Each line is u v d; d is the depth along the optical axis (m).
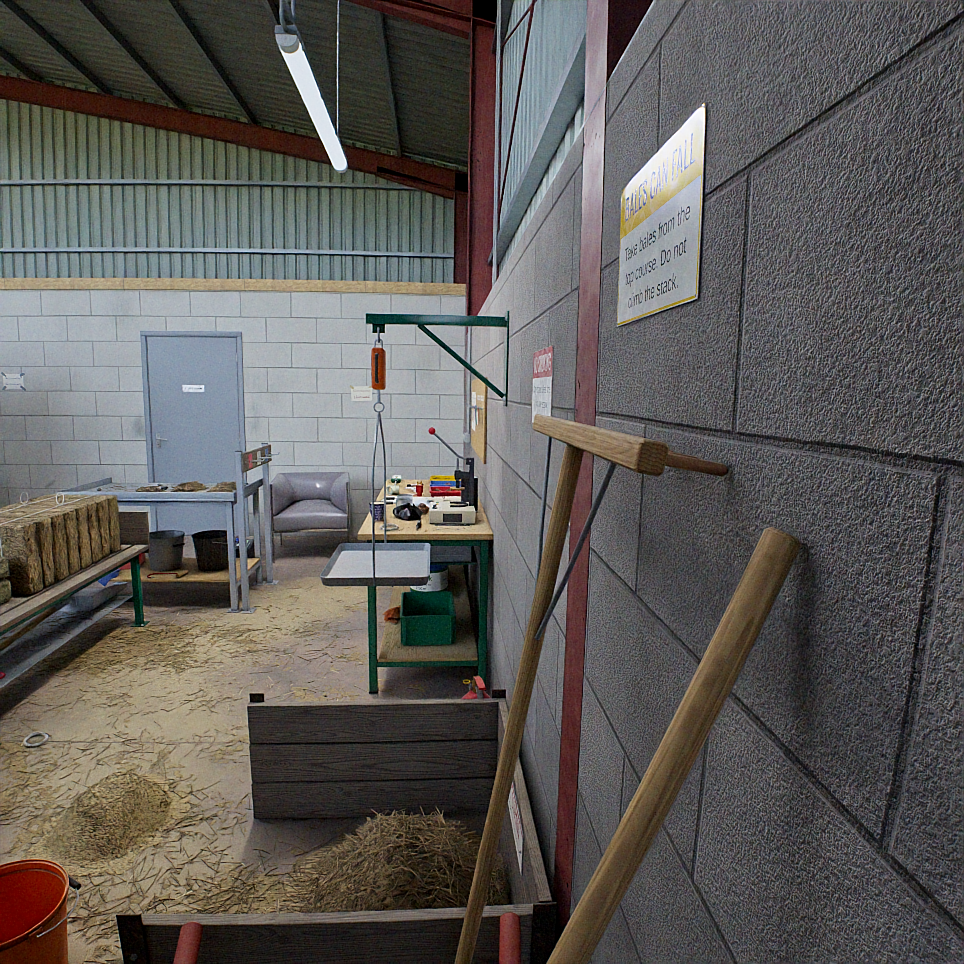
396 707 2.061
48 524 2.950
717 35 0.594
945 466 0.327
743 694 0.550
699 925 0.624
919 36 0.334
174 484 4.537
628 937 0.856
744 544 0.553
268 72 8.131
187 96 9.482
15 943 1.287
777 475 0.499
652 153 0.788
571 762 1.247
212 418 6.022
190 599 4.319
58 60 8.773
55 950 1.390
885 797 0.366
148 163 9.957
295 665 3.326
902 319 0.358
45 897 1.521
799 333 0.467
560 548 0.855
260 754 2.047
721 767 0.589
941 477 0.329
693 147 0.653
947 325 0.324
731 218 0.575
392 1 5.282
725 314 0.591
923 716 0.338
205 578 4.128
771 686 0.503
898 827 0.353
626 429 0.905
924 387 0.342
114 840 1.893
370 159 10.057
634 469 0.554
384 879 1.540
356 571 2.450
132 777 2.069
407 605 3.534
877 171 0.376
